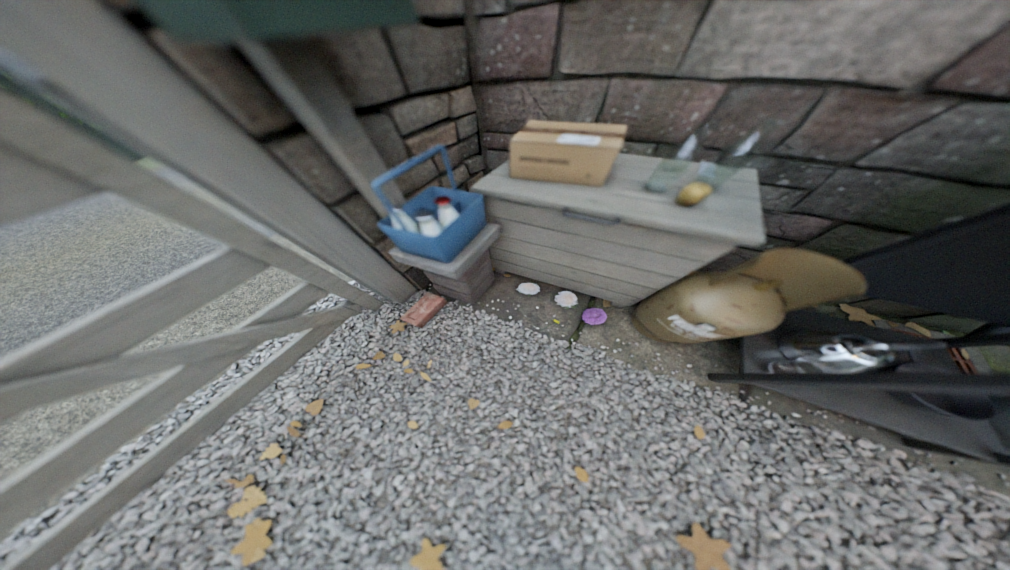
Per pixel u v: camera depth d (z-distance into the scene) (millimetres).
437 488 615
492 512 576
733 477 602
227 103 319
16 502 383
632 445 654
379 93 477
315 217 512
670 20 454
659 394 744
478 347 868
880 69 415
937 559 512
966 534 529
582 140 481
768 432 670
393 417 727
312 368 828
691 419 689
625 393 749
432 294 946
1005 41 353
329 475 637
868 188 570
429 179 723
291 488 617
